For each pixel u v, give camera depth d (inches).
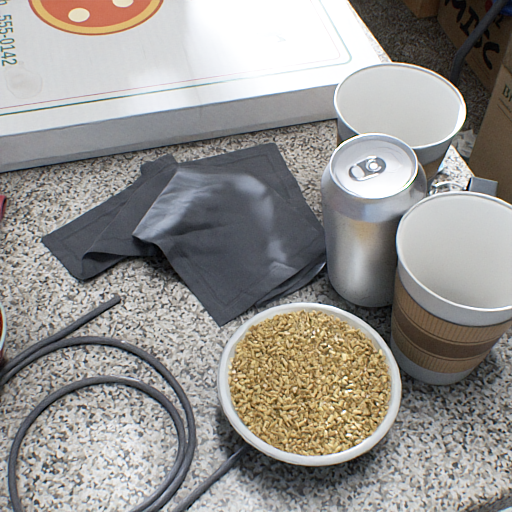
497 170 64.97
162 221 21.63
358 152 18.64
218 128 25.23
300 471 18.46
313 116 26.17
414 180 17.98
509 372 20.34
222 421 19.24
